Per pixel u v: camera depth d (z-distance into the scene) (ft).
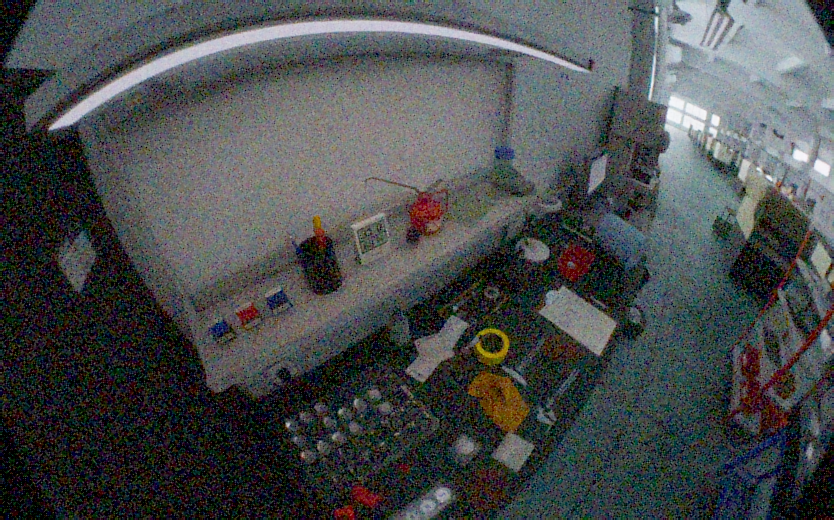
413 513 1.393
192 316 1.341
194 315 1.386
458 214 2.562
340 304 1.672
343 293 1.753
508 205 2.708
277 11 0.414
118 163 0.759
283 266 1.942
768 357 1.863
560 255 4.004
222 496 0.697
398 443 1.942
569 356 2.533
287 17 0.460
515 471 1.646
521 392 2.288
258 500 0.969
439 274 3.317
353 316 1.686
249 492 0.960
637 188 5.941
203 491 0.596
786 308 1.609
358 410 2.188
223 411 1.453
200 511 0.460
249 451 1.403
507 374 2.472
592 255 3.655
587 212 5.491
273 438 1.849
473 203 2.743
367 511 1.402
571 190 5.744
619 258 3.527
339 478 1.631
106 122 0.586
